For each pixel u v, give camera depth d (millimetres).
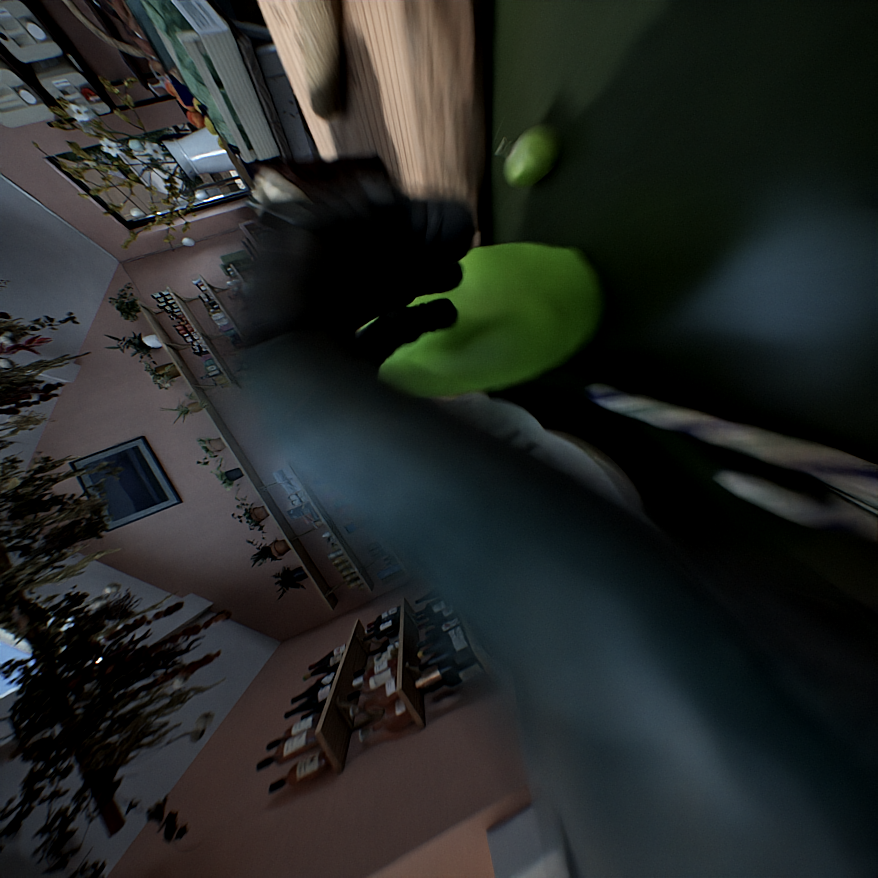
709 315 130
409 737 1295
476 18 128
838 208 87
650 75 102
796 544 162
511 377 172
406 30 130
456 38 132
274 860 1038
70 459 1554
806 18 74
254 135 952
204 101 978
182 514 3165
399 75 145
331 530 2997
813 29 74
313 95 186
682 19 90
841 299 97
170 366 3202
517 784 961
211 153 1517
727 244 112
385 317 114
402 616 2019
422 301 145
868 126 76
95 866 1183
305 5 143
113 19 2167
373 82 162
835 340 104
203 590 3020
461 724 1253
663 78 100
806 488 141
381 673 1527
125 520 3114
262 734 1714
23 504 1435
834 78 76
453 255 83
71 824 1338
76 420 3328
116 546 3072
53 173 2790
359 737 1407
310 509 3051
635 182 124
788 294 106
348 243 56
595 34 107
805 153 86
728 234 110
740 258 111
